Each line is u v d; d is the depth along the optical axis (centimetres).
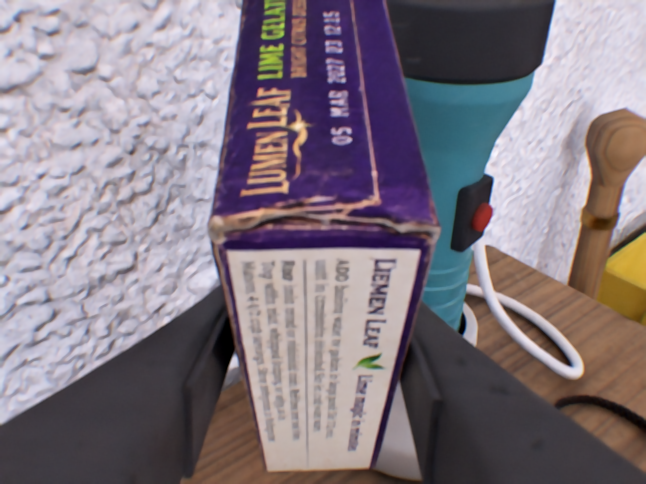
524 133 41.8
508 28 16.0
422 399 7.4
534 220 49.4
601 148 43.7
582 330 34.3
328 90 7.7
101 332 25.7
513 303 35.4
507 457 5.5
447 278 22.5
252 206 6.3
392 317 7.7
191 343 8.0
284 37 8.6
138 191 23.6
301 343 8.3
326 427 10.7
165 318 27.7
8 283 21.9
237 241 6.5
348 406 10.0
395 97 7.9
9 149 19.7
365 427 10.8
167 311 27.5
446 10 15.8
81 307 24.4
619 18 43.2
